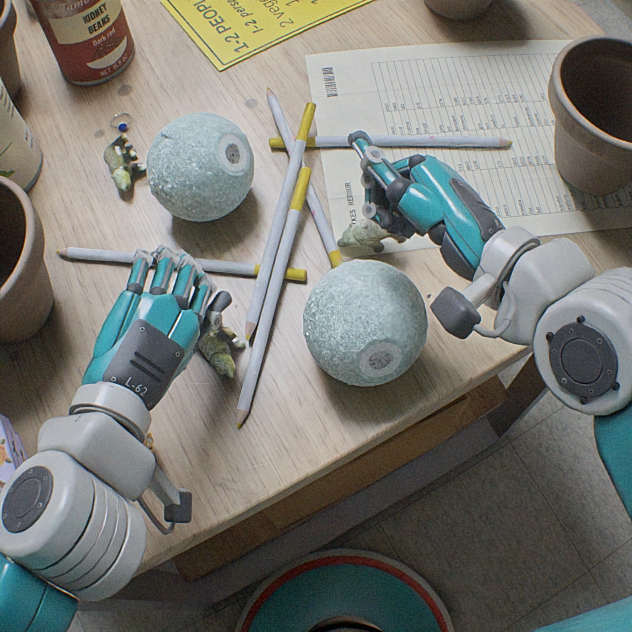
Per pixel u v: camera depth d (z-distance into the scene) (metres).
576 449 1.291
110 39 0.542
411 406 0.454
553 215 0.506
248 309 0.485
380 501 1.244
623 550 1.208
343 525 1.229
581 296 0.285
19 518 0.282
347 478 0.939
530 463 1.285
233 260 0.501
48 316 0.486
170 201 0.465
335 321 0.402
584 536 1.224
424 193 0.342
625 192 0.513
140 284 0.365
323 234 0.494
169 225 0.515
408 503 1.268
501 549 1.225
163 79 0.574
